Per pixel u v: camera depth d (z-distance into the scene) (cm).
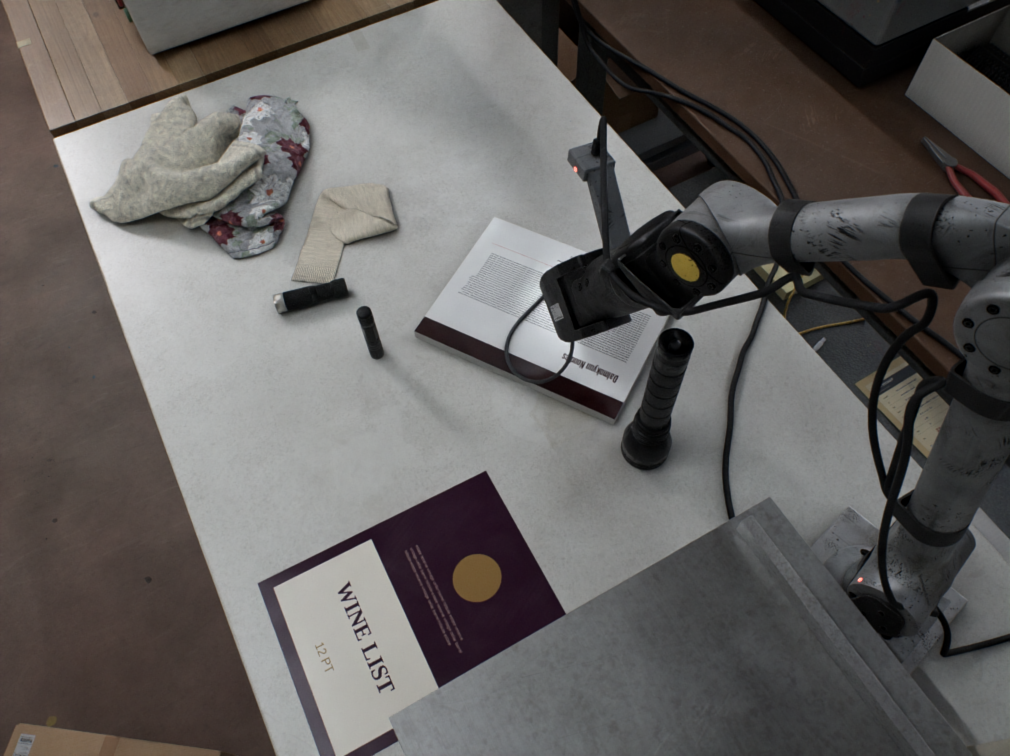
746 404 93.2
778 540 69.3
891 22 109.6
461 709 63.0
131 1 119.7
